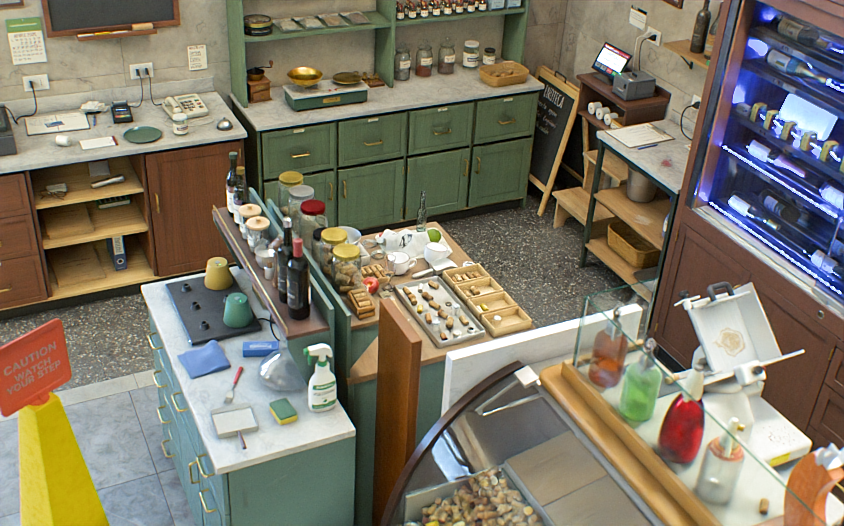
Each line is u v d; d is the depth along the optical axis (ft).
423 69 19.394
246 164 18.418
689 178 14.960
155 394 15.412
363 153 18.459
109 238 17.559
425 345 12.042
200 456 10.823
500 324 12.467
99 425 14.758
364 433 12.054
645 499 8.889
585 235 18.797
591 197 18.352
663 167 16.574
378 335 11.105
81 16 16.434
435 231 13.905
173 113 16.967
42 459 10.279
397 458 11.345
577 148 20.801
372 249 13.873
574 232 20.362
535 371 10.631
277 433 10.587
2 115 15.700
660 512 8.724
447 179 19.672
